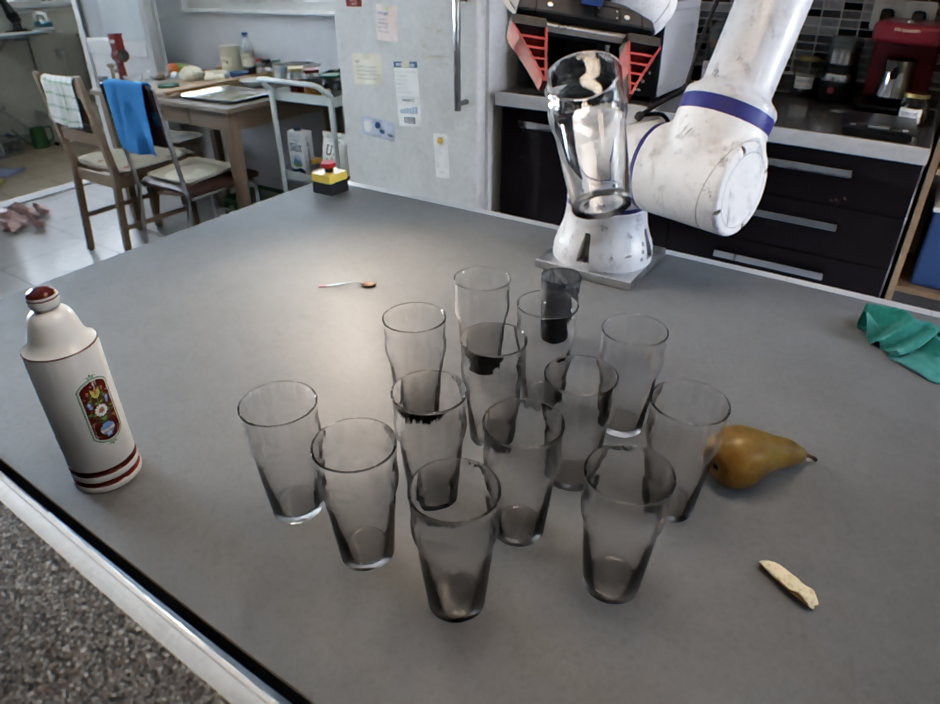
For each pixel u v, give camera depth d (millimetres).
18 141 5036
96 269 1333
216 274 1304
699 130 1027
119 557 694
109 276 1303
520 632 610
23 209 3681
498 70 2090
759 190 1085
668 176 1061
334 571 673
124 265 1349
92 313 1166
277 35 3261
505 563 681
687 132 1041
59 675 387
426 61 2090
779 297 1202
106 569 457
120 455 767
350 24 2192
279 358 1030
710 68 1052
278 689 587
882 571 662
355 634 609
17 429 876
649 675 571
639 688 560
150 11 3483
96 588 443
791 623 613
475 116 2079
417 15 2032
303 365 1012
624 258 1240
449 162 2217
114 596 438
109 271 1324
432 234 1477
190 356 1037
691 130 1036
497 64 2075
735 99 1001
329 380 976
